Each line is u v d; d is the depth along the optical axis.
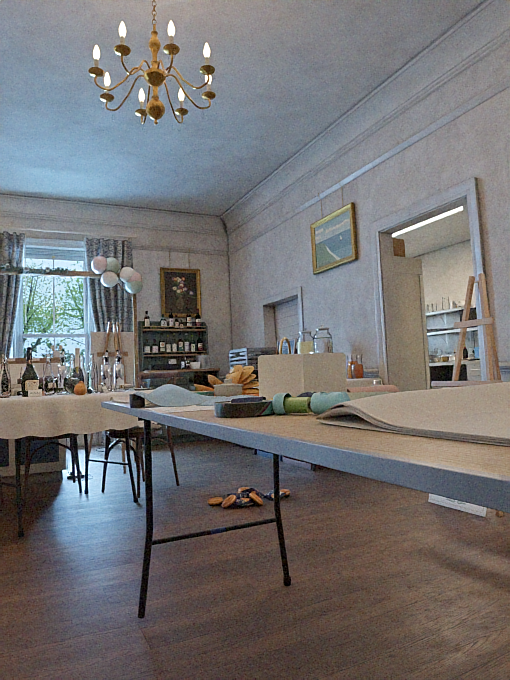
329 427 0.639
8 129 4.389
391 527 2.530
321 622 1.585
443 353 7.590
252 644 1.469
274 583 1.911
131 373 4.807
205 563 2.152
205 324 6.956
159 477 4.115
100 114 4.241
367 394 0.893
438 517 2.653
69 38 3.243
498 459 0.365
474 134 3.377
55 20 3.062
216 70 3.701
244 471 4.232
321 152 5.003
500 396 0.705
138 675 1.324
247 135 4.765
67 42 3.282
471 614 1.574
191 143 4.878
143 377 4.029
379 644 1.432
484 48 3.241
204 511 3.008
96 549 2.378
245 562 2.146
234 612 1.682
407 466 0.373
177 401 1.297
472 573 1.896
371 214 4.405
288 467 4.327
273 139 4.871
